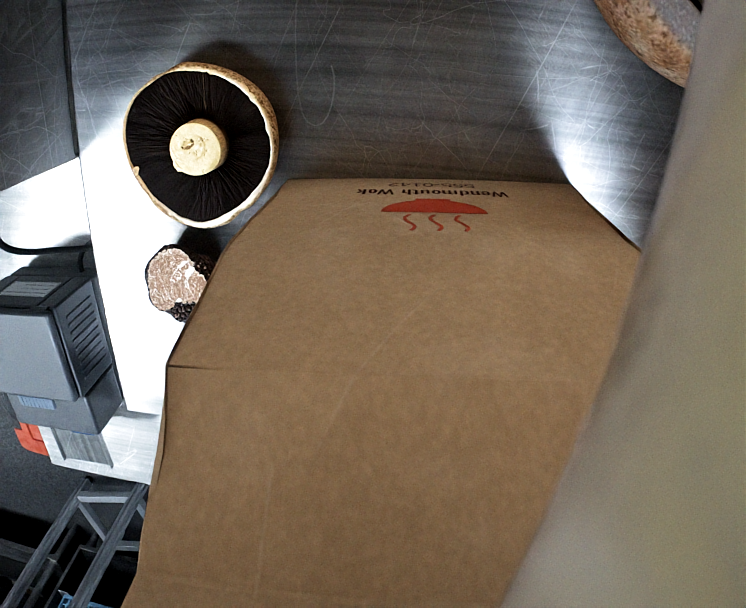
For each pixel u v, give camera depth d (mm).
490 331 184
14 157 289
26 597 2318
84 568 2246
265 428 169
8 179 287
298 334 187
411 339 183
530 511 151
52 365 560
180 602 141
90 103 339
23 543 2572
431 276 212
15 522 2472
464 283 207
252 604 142
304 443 166
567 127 322
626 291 205
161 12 307
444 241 234
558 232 249
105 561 1702
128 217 380
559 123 321
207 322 198
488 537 149
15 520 2461
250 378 175
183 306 364
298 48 314
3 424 2080
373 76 319
